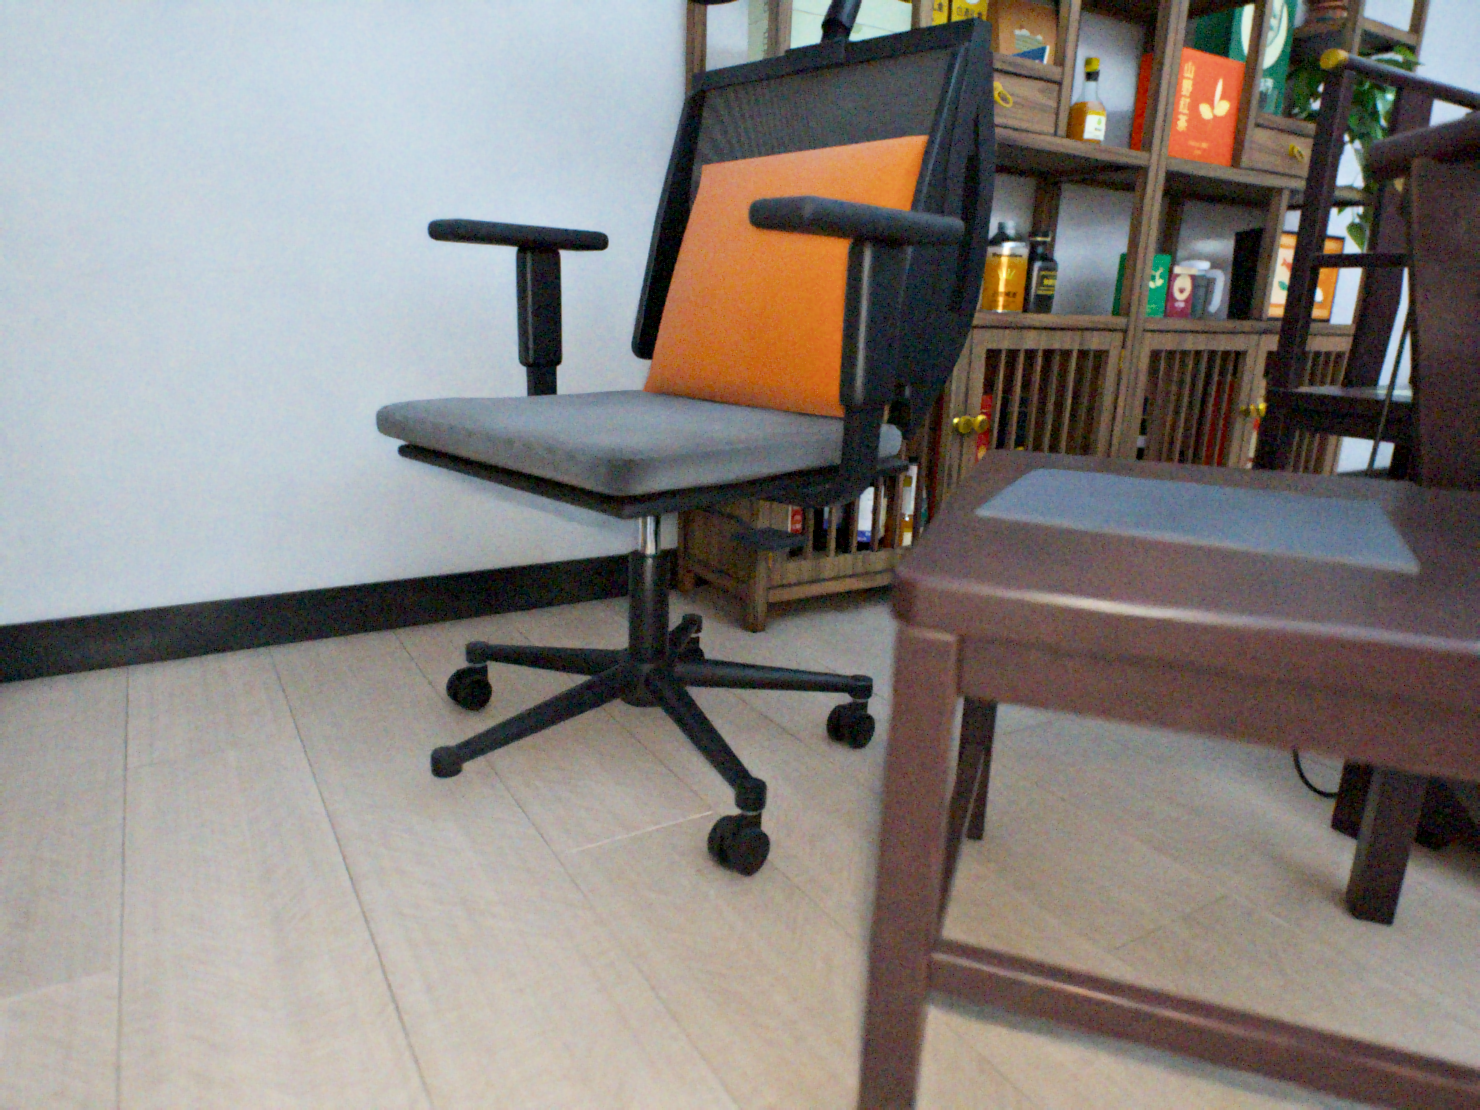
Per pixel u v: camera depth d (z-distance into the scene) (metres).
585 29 1.628
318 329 1.526
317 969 0.843
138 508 1.456
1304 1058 0.525
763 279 1.159
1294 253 1.698
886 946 0.589
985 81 1.114
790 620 1.813
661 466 0.868
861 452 0.985
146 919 0.901
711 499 0.950
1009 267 1.926
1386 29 2.288
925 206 1.085
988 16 2.028
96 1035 0.761
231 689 1.418
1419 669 0.449
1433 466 0.853
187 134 1.377
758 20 1.570
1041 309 2.052
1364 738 0.477
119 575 1.464
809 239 1.125
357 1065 0.740
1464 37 3.023
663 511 0.908
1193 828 1.125
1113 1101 0.731
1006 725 1.387
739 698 1.450
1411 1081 0.508
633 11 1.663
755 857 0.998
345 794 1.135
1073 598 0.497
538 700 1.417
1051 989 0.566
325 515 1.598
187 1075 0.725
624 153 1.714
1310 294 1.697
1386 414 1.048
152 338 1.414
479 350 1.665
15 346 1.333
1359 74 1.634
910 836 0.565
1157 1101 0.732
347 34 1.449
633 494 0.881
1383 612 0.485
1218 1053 0.541
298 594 1.595
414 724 1.324
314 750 1.240
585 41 1.633
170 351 1.429
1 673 1.406
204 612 1.527
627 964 0.863
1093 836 1.100
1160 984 0.861
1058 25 1.794
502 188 1.620
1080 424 2.071
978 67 1.097
